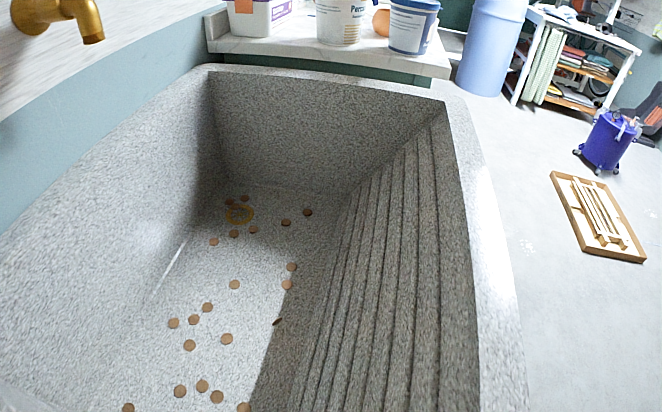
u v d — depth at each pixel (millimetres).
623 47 2015
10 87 275
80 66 370
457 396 234
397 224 485
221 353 511
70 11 254
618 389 868
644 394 834
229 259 655
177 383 465
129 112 496
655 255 1351
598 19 3348
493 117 2363
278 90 632
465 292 298
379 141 661
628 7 2704
